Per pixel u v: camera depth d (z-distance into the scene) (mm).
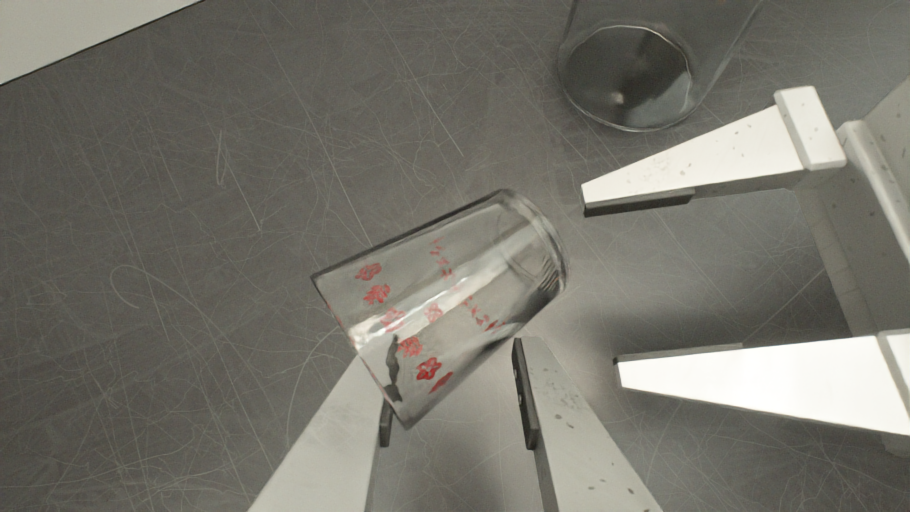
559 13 382
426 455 248
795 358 113
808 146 131
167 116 336
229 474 244
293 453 93
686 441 252
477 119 338
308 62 358
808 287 288
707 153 138
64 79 349
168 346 270
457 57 361
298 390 261
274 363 267
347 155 324
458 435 253
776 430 255
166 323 276
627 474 94
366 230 301
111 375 264
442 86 350
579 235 301
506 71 356
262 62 358
